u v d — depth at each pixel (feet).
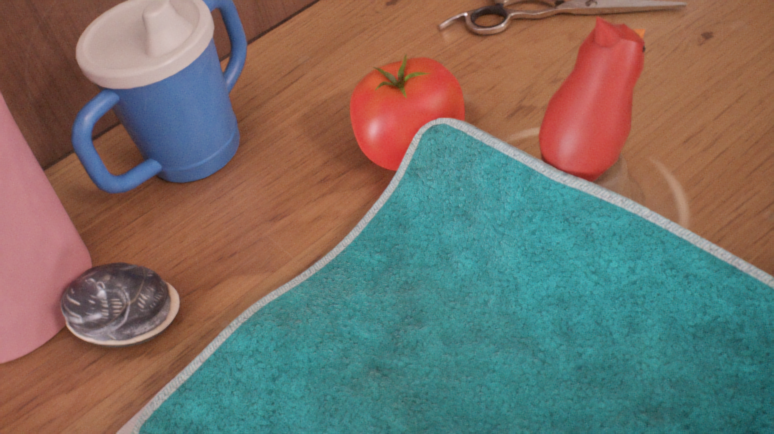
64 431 1.260
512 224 1.257
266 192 1.550
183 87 1.450
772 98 1.466
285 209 1.507
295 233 1.460
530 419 1.112
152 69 1.389
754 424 1.056
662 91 1.534
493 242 1.278
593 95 1.171
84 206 1.623
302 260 1.412
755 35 1.594
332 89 1.734
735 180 1.351
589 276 1.209
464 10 1.844
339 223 1.456
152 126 1.490
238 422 1.157
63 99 1.883
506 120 1.561
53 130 1.894
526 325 1.214
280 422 1.152
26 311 1.328
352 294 1.311
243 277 1.410
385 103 1.412
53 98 1.864
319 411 1.155
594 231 1.207
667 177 1.384
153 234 1.529
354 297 1.307
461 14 1.804
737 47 1.580
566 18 1.750
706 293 1.164
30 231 1.289
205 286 1.413
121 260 1.497
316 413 1.154
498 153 1.288
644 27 1.678
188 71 1.440
